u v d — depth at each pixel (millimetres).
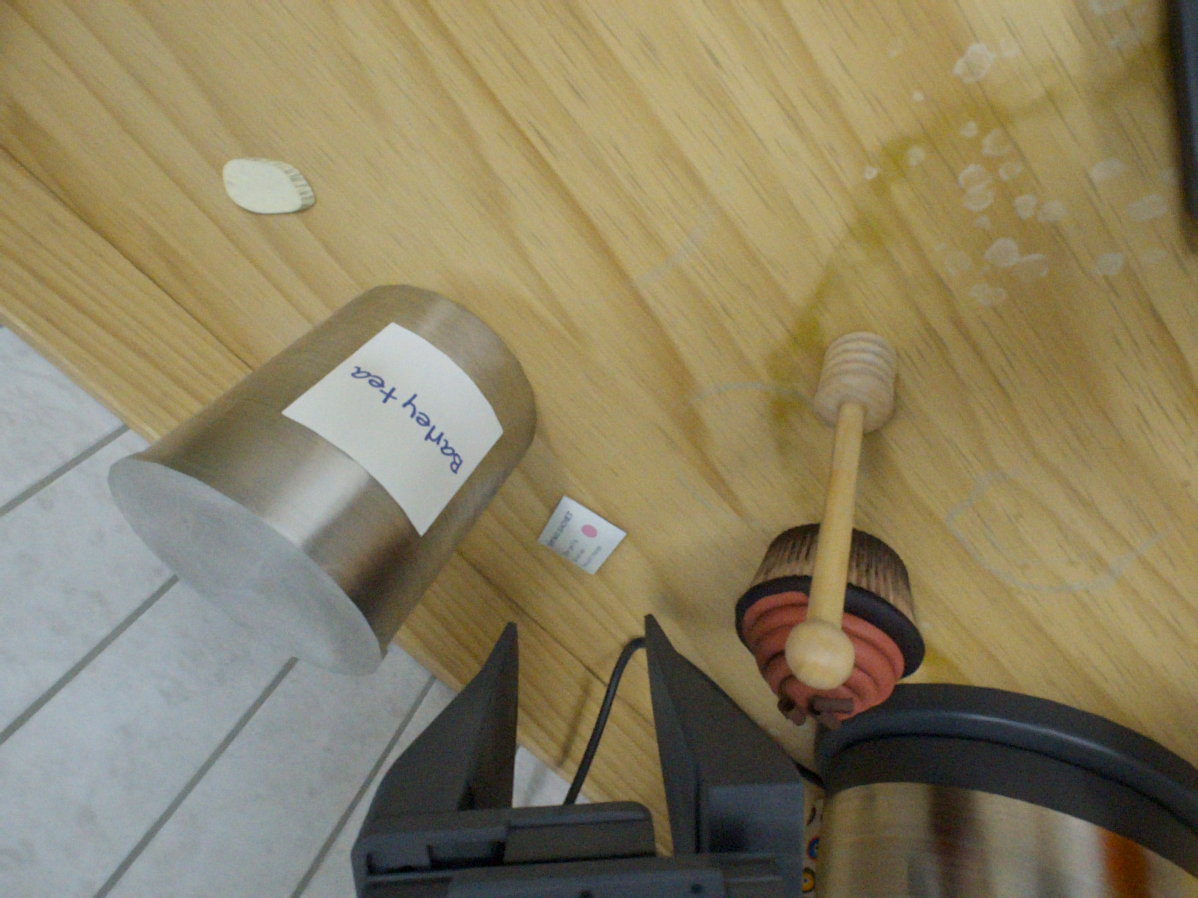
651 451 249
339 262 252
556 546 308
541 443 273
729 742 141
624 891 110
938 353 177
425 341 219
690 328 205
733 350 204
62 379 287
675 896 111
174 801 258
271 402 188
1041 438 181
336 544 173
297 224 247
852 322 181
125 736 256
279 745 288
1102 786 231
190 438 177
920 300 170
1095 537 194
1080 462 181
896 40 137
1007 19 127
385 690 327
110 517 279
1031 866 214
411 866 125
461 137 194
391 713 325
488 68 177
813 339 190
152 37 217
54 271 287
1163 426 165
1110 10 121
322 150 219
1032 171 142
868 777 269
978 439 189
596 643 370
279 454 175
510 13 165
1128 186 137
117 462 177
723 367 209
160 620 277
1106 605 208
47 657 250
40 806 233
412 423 201
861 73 143
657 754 405
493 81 179
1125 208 139
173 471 164
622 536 286
